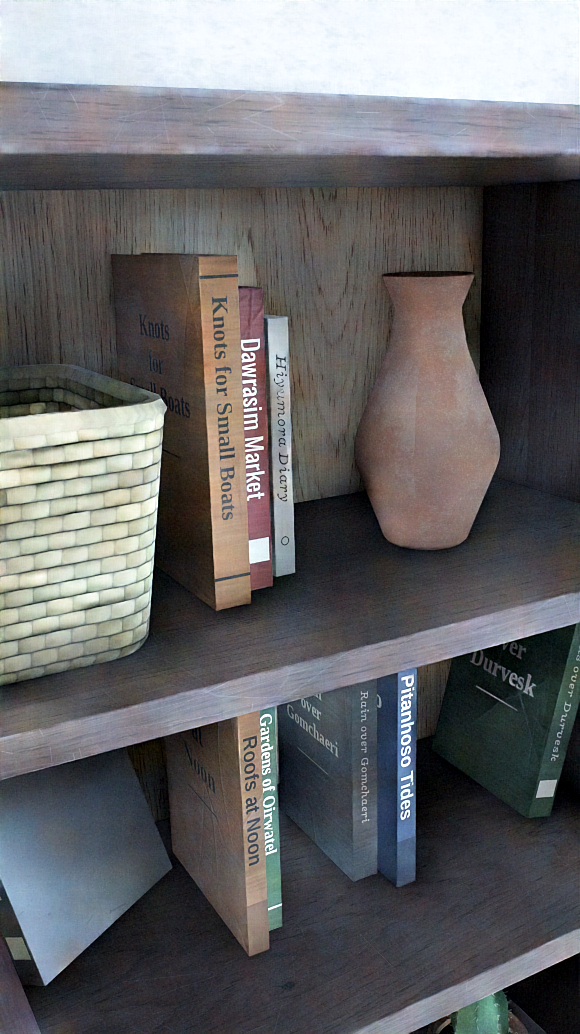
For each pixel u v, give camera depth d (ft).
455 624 1.904
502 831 2.693
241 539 1.984
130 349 2.203
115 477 1.646
